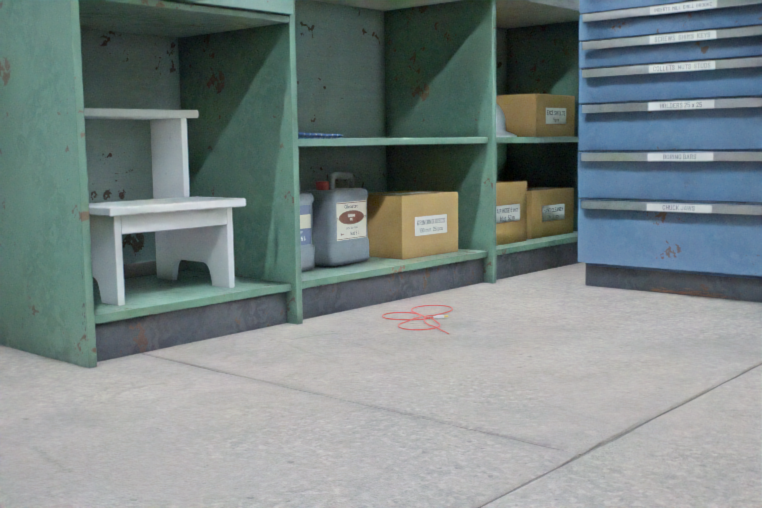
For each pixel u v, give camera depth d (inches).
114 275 86.23
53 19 78.90
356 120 130.58
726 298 110.39
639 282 117.46
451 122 127.29
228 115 102.76
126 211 85.16
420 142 113.25
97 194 101.02
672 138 111.18
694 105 107.66
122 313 83.56
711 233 109.20
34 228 84.32
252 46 99.14
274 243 99.87
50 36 79.47
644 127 113.35
